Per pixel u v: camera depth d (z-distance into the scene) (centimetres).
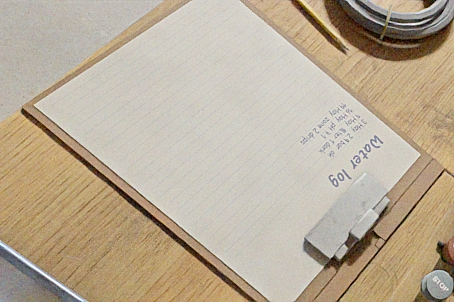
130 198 43.3
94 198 42.5
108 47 47.3
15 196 40.9
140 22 49.0
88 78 45.3
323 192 48.1
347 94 52.6
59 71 123.8
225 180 45.8
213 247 43.5
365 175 49.3
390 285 47.4
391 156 51.7
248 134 47.9
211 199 44.8
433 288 41.5
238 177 46.2
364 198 48.4
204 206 44.5
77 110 44.1
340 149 50.2
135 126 45.1
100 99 45.0
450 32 60.2
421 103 55.5
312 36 54.3
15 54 122.1
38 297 38.6
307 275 45.0
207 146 46.4
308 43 53.8
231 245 44.0
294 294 44.1
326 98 51.7
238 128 47.8
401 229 49.7
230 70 49.6
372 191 48.9
